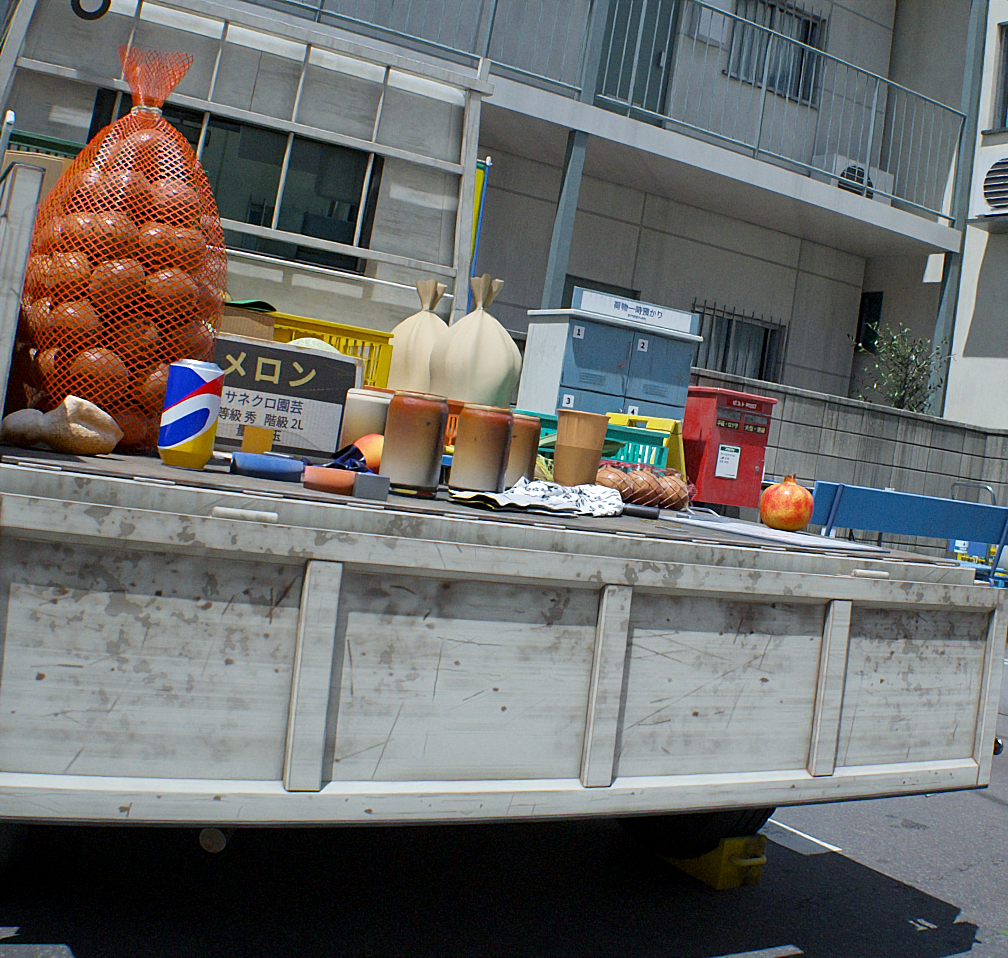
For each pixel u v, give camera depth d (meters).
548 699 1.410
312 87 3.300
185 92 3.105
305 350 1.940
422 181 3.502
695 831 2.154
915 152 11.757
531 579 1.391
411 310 3.505
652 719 1.492
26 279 1.555
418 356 3.210
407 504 1.403
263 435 1.907
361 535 1.273
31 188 1.137
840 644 1.654
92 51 2.959
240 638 1.209
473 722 1.355
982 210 10.485
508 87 8.344
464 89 3.524
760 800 1.570
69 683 1.110
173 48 3.078
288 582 1.240
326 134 3.285
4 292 1.129
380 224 3.438
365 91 3.388
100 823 1.106
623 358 7.420
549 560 1.400
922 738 1.765
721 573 1.539
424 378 3.189
